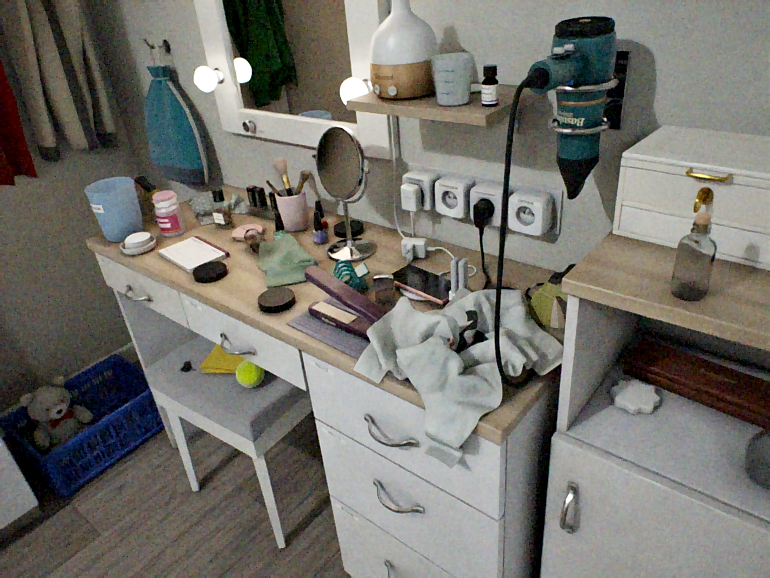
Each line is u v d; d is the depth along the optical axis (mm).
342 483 1175
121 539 1596
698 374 919
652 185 769
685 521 788
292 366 1093
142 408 2053
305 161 1510
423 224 1341
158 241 1450
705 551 788
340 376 999
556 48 746
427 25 984
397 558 1166
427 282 1124
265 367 1166
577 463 869
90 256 2082
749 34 797
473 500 909
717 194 719
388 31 966
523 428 863
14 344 1959
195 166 1710
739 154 735
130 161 2104
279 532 1499
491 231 1226
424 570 1115
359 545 1254
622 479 826
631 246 800
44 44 1681
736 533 744
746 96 830
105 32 1857
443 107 943
